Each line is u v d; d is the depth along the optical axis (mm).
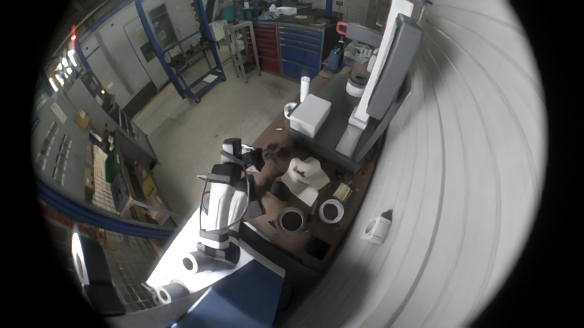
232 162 438
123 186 548
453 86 209
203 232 296
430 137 287
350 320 126
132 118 2326
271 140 797
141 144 1410
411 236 186
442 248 95
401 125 576
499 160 50
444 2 190
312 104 677
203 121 2070
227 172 387
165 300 179
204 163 1686
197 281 324
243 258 402
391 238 245
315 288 385
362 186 639
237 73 2522
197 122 2067
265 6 2140
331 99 815
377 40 410
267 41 2084
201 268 309
